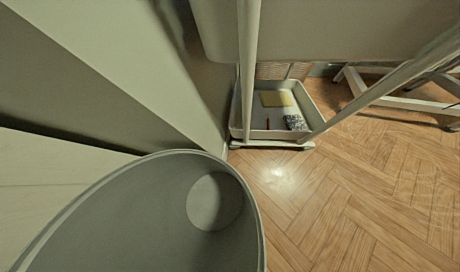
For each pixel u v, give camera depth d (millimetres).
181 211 287
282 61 124
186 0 132
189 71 144
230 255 166
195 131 166
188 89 143
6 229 109
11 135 109
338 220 285
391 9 83
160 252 183
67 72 58
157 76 93
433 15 85
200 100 180
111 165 191
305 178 355
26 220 119
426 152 402
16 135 111
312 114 377
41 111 97
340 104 602
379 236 264
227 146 413
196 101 166
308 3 82
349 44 105
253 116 426
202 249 212
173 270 164
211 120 239
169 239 212
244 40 93
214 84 252
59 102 83
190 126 151
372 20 89
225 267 150
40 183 125
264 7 85
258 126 390
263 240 94
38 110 96
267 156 410
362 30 95
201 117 186
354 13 86
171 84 111
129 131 134
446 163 374
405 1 79
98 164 174
